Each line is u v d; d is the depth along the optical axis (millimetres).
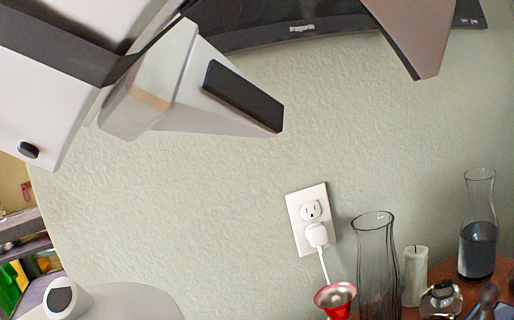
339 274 508
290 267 487
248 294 480
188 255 453
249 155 453
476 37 524
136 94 53
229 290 472
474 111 537
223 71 69
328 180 482
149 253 441
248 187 459
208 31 321
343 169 485
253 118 75
